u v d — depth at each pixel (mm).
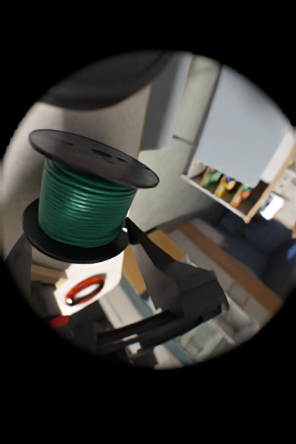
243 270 2286
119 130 156
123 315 1439
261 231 5078
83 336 54
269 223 4746
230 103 387
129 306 1527
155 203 1731
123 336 68
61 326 140
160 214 2000
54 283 208
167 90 437
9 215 124
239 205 1435
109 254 113
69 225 92
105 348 54
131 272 1461
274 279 3606
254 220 5079
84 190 85
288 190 1321
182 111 1130
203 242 2609
